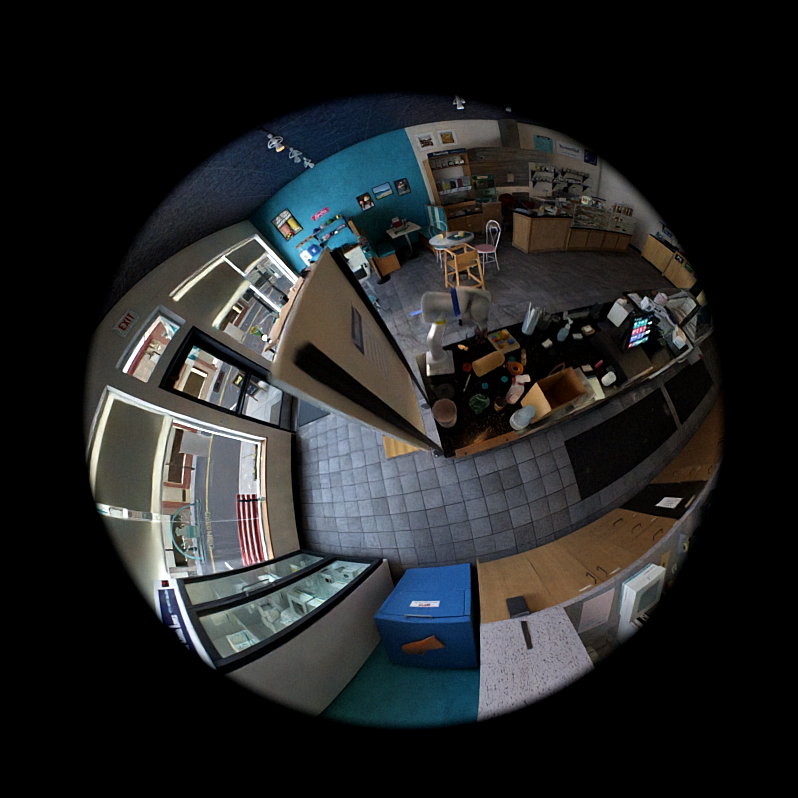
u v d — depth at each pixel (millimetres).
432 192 2197
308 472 2216
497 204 2091
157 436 649
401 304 2709
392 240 3382
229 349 1636
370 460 1941
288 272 3226
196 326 1124
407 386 990
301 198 1752
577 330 835
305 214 2154
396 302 2781
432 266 2893
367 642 610
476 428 927
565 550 735
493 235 2766
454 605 683
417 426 885
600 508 884
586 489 1020
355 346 429
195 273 967
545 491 1200
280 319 2491
